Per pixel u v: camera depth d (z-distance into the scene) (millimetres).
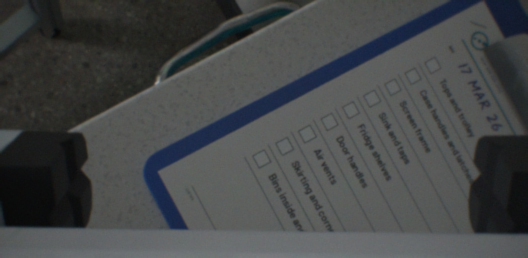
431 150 341
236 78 326
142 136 310
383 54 344
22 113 1160
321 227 321
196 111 319
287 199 319
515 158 95
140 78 1221
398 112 340
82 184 110
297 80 330
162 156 308
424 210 335
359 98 337
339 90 335
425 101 345
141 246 56
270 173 319
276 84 331
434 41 352
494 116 353
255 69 329
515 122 356
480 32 360
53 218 98
